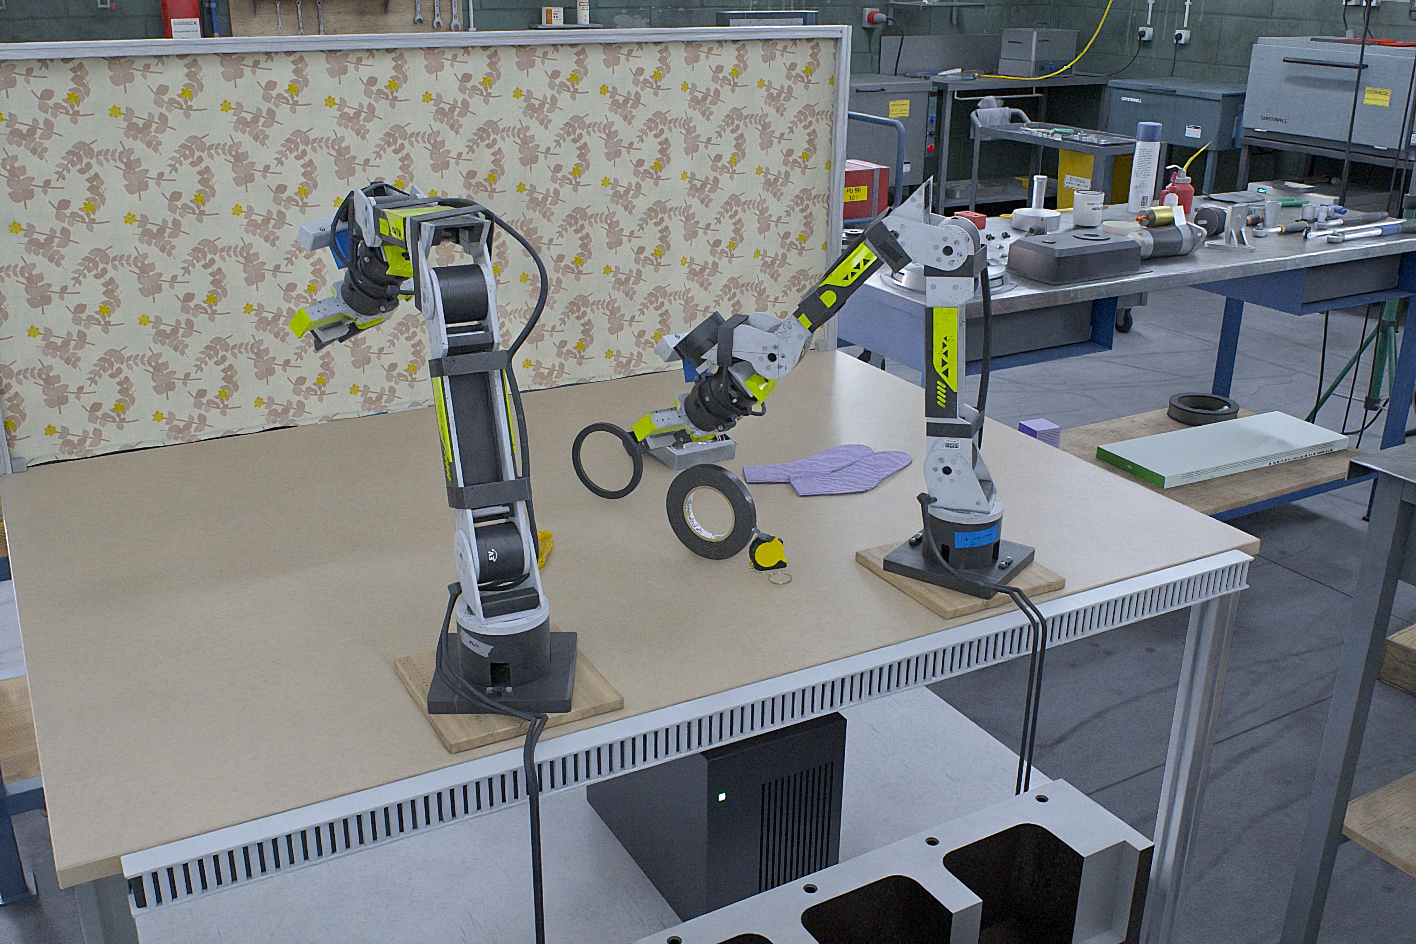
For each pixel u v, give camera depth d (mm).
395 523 1790
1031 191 6137
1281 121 6079
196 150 1945
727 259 2441
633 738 1330
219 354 2057
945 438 1579
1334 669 3048
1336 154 5875
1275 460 3711
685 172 2343
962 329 1580
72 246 1909
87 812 1185
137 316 1980
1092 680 2993
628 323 2385
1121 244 2972
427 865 1997
